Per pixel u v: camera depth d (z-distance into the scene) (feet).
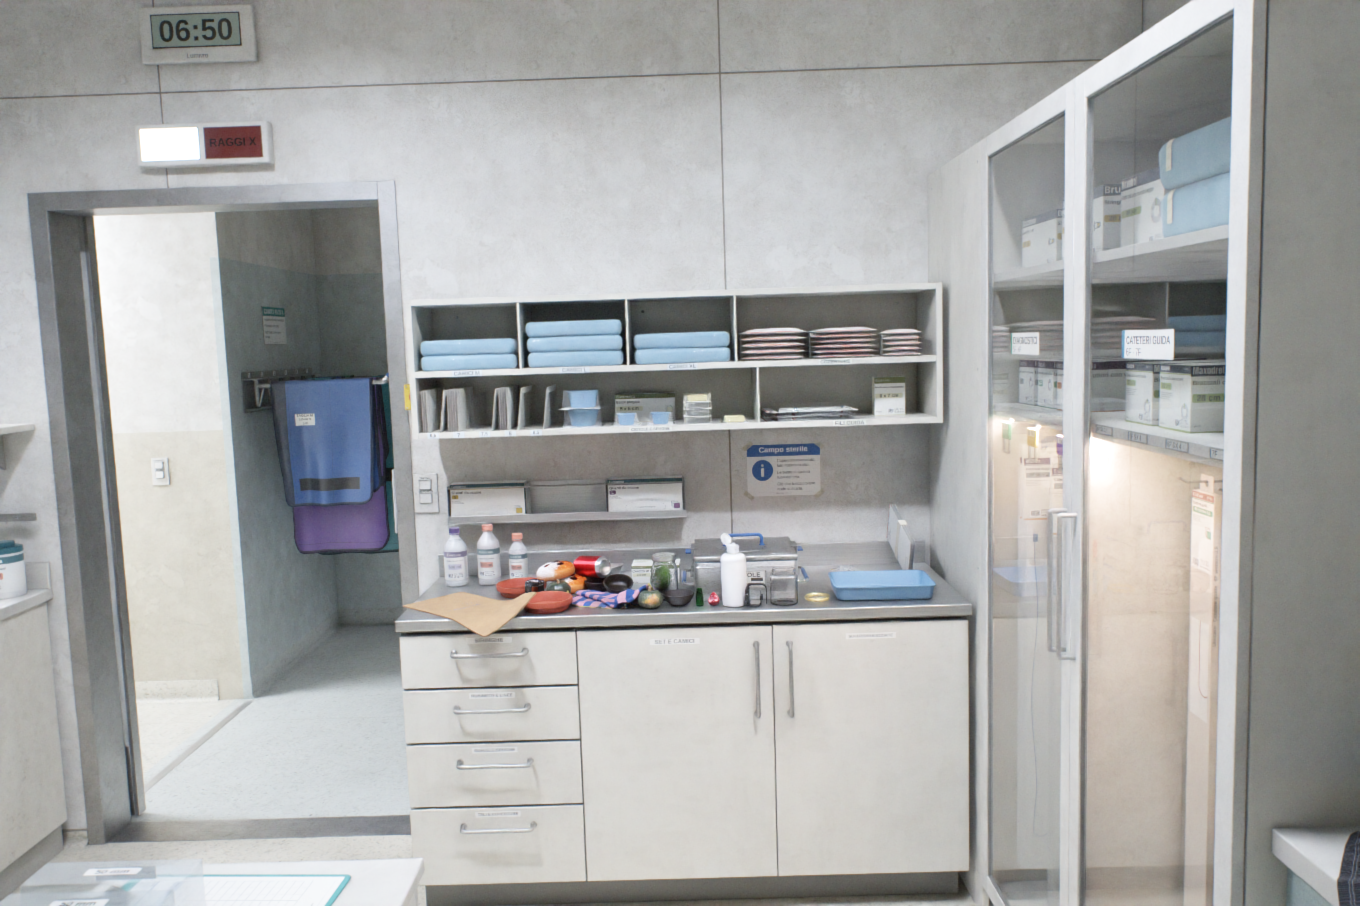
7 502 11.309
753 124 10.833
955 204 9.819
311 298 19.723
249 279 16.884
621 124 10.843
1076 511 7.001
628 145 10.865
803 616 9.492
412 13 10.742
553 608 9.574
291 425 16.718
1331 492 4.926
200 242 15.735
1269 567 4.966
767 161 10.871
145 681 16.458
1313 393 4.878
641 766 9.693
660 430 10.287
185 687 16.454
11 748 10.654
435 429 10.622
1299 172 4.773
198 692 16.461
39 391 11.180
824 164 10.870
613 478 11.084
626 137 10.856
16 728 10.743
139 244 15.745
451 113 10.844
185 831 11.935
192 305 15.835
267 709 15.963
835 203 10.911
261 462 17.136
